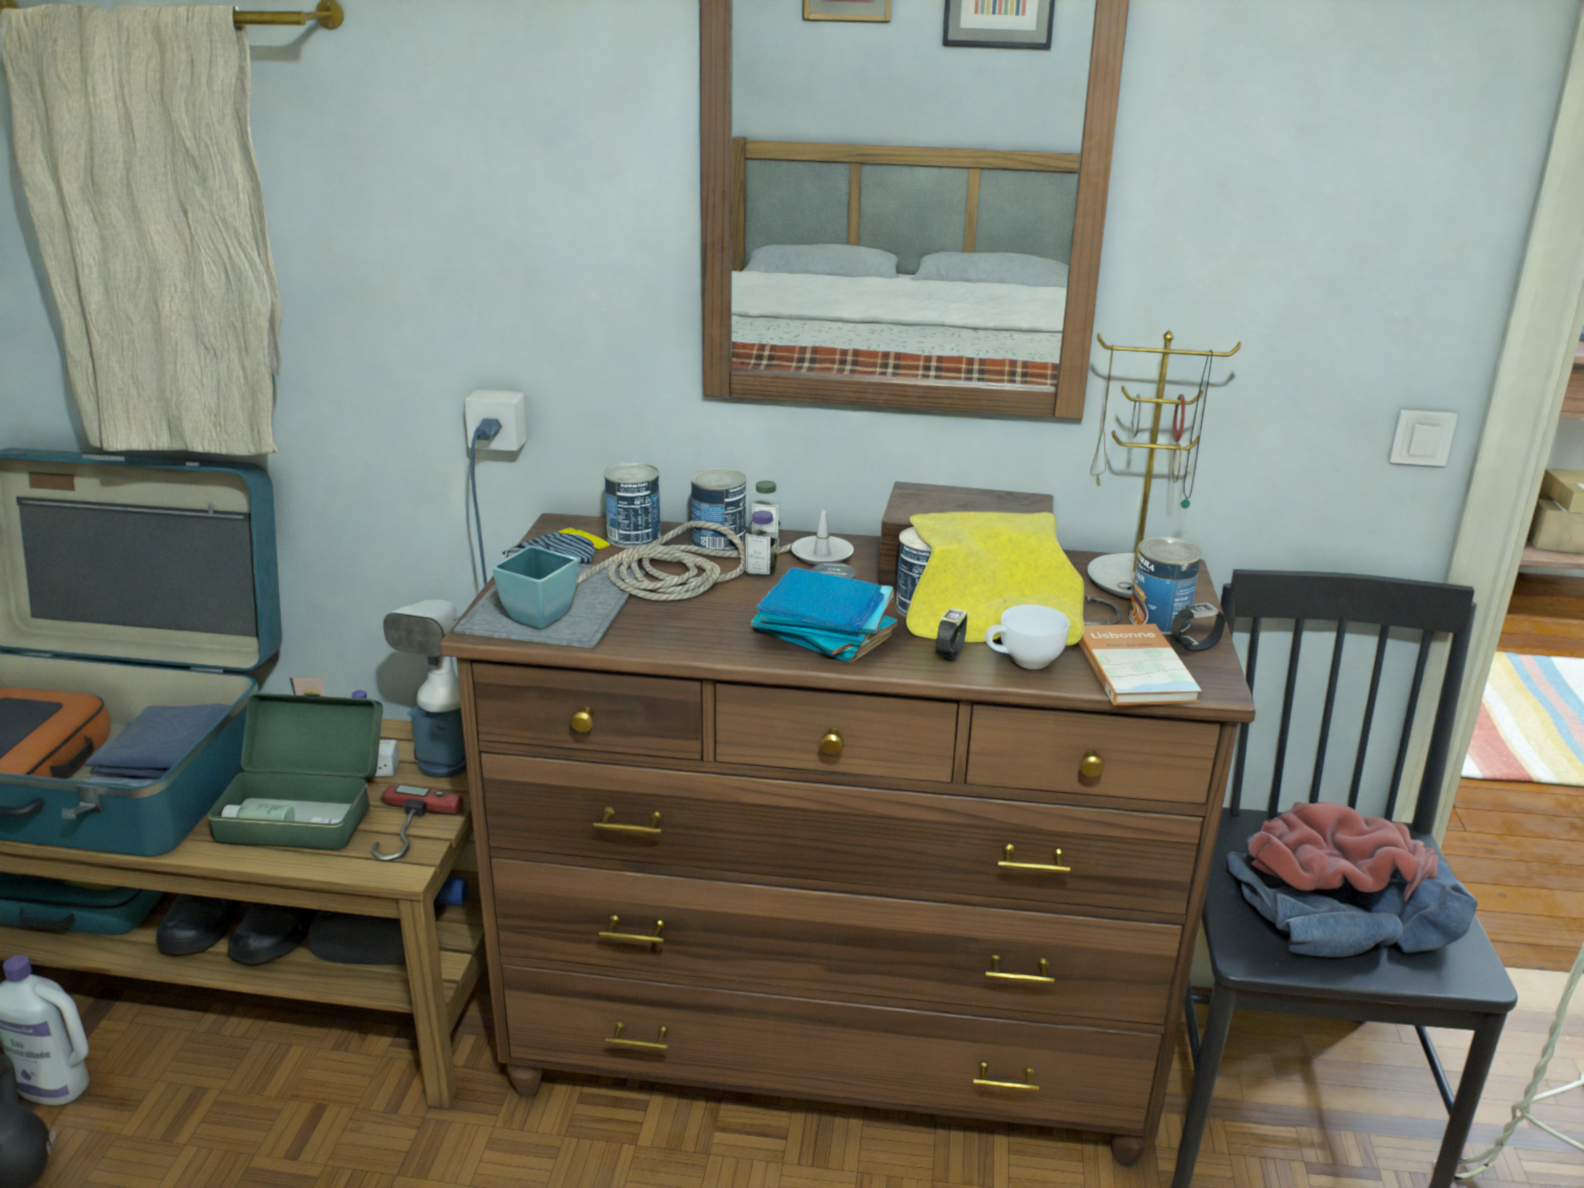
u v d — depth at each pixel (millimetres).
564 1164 2141
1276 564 2181
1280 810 2375
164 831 2080
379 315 2201
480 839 2025
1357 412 2058
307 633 2486
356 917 2279
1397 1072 2346
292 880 2059
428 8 1984
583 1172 2128
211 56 1902
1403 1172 2148
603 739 1914
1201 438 2109
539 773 1954
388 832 2168
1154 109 1913
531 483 2295
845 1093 2144
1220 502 2149
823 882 1974
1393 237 1943
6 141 2156
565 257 2119
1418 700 2229
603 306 2145
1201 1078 2002
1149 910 1917
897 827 1912
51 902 2316
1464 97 1850
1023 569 1963
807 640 1874
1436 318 1983
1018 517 2015
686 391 2188
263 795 2234
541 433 2253
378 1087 2276
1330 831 2029
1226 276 1999
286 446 2326
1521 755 3280
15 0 2055
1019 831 1888
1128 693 1739
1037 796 1863
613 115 2016
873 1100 2147
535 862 2029
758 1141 2192
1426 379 2023
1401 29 1825
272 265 2055
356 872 2070
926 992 2034
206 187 1990
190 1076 2284
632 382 2194
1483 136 1868
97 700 2350
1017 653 1802
